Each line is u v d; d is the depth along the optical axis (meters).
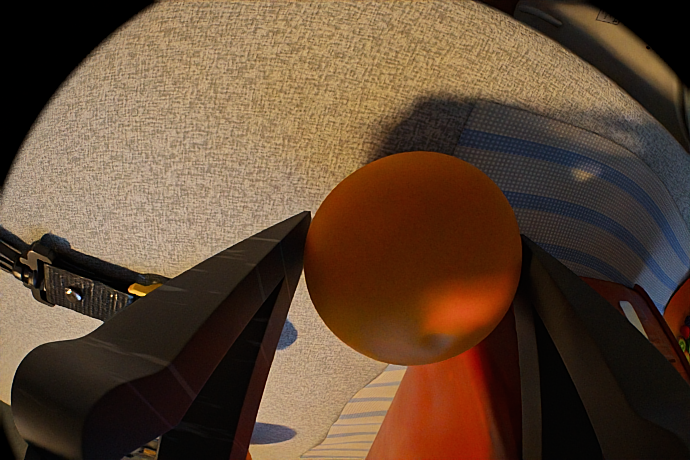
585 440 0.062
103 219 0.087
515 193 0.102
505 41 0.062
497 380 0.089
